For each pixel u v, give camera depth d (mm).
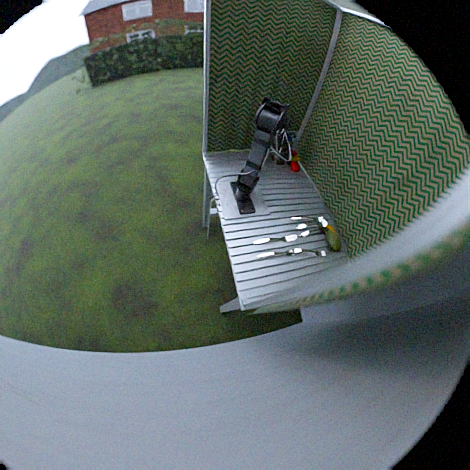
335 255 681
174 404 340
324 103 533
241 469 97
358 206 568
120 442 161
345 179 604
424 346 112
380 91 211
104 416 247
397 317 359
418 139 164
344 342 452
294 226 737
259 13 199
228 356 793
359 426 82
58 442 100
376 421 66
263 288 634
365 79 240
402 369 122
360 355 297
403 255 73
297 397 255
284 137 641
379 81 183
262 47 365
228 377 499
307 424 154
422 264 69
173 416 277
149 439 184
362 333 439
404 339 206
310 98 578
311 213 767
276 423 190
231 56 419
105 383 478
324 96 507
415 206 274
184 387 459
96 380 498
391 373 140
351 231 643
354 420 101
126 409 300
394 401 72
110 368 698
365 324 513
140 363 825
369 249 538
